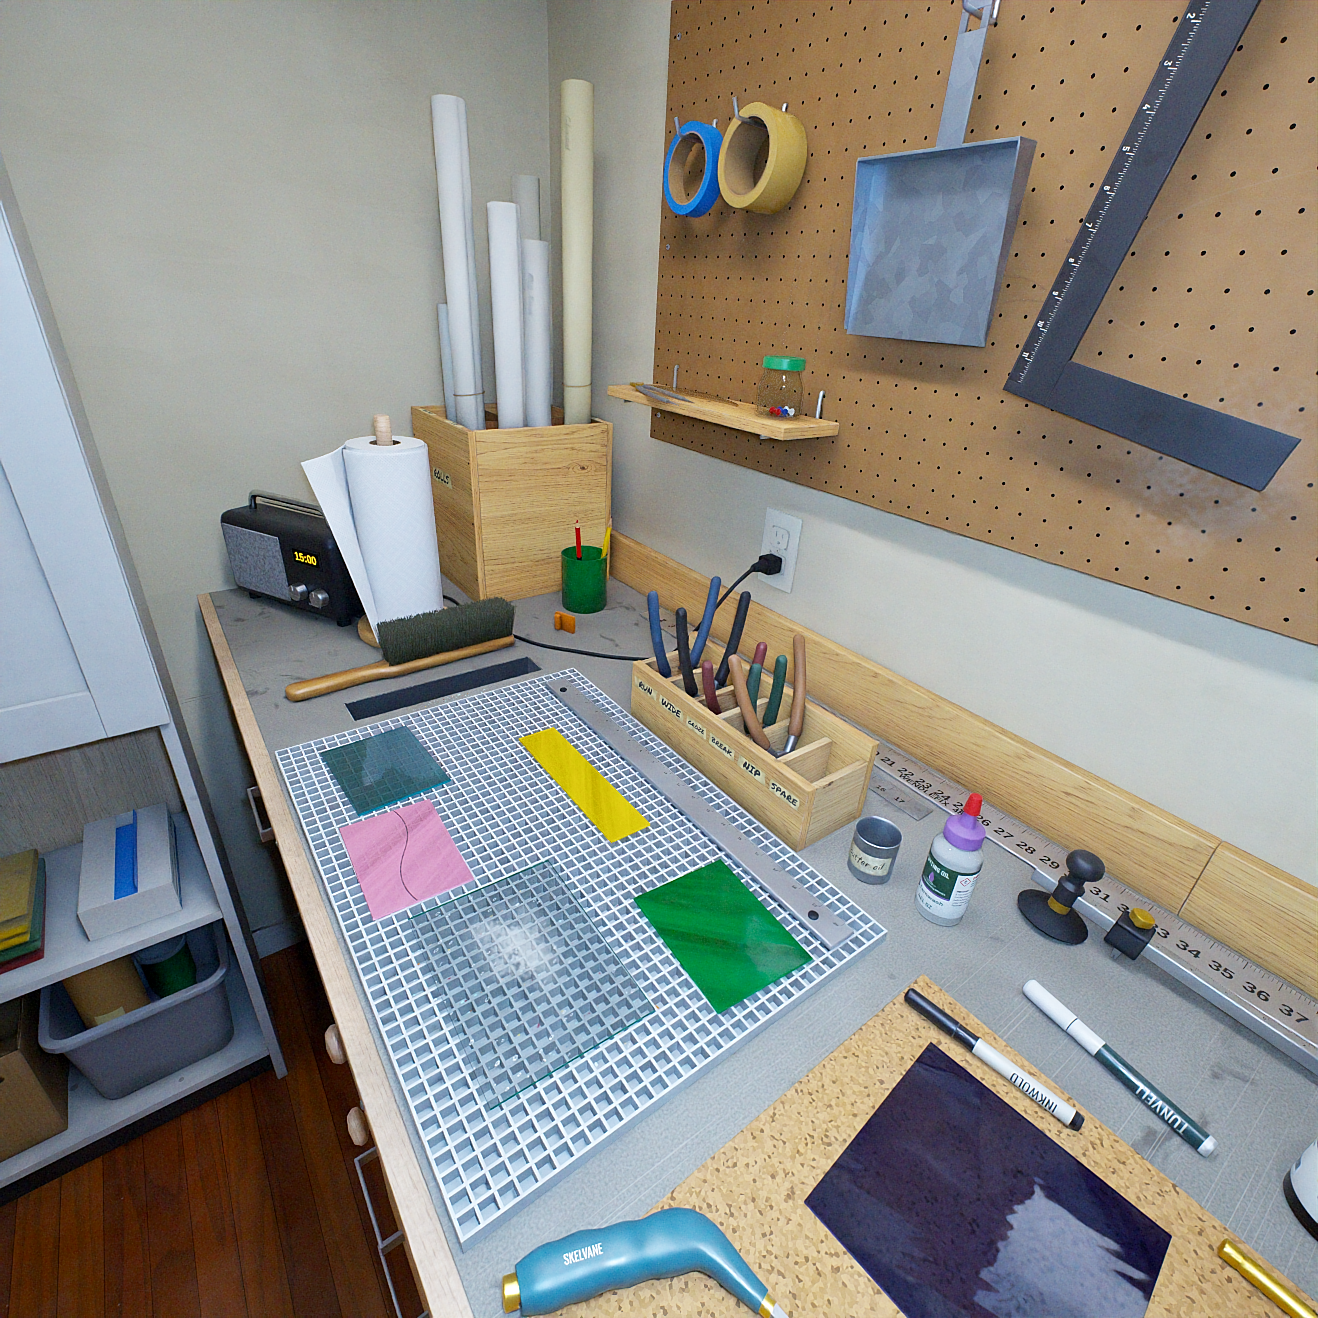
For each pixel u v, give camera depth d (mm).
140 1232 1123
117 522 1005
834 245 796
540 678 972
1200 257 538
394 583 1019
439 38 1092
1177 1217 434
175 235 1004
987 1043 530
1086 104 574
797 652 767
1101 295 566
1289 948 595
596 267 1220
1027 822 765
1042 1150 464
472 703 906
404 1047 505
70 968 1021
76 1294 1053
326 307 1148
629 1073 486
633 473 1276
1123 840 686
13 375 720
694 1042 517
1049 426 654
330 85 1038
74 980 1121
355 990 547
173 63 935
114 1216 1140
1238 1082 520
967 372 705
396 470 949
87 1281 1067
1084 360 618
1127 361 592
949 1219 426
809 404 878
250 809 1427
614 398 1269
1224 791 630
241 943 1172
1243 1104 506
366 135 1087
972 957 607
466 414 1132
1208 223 530
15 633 813
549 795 747
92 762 1199
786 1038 530
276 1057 1318
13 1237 1110
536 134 1229
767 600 1063
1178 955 617
